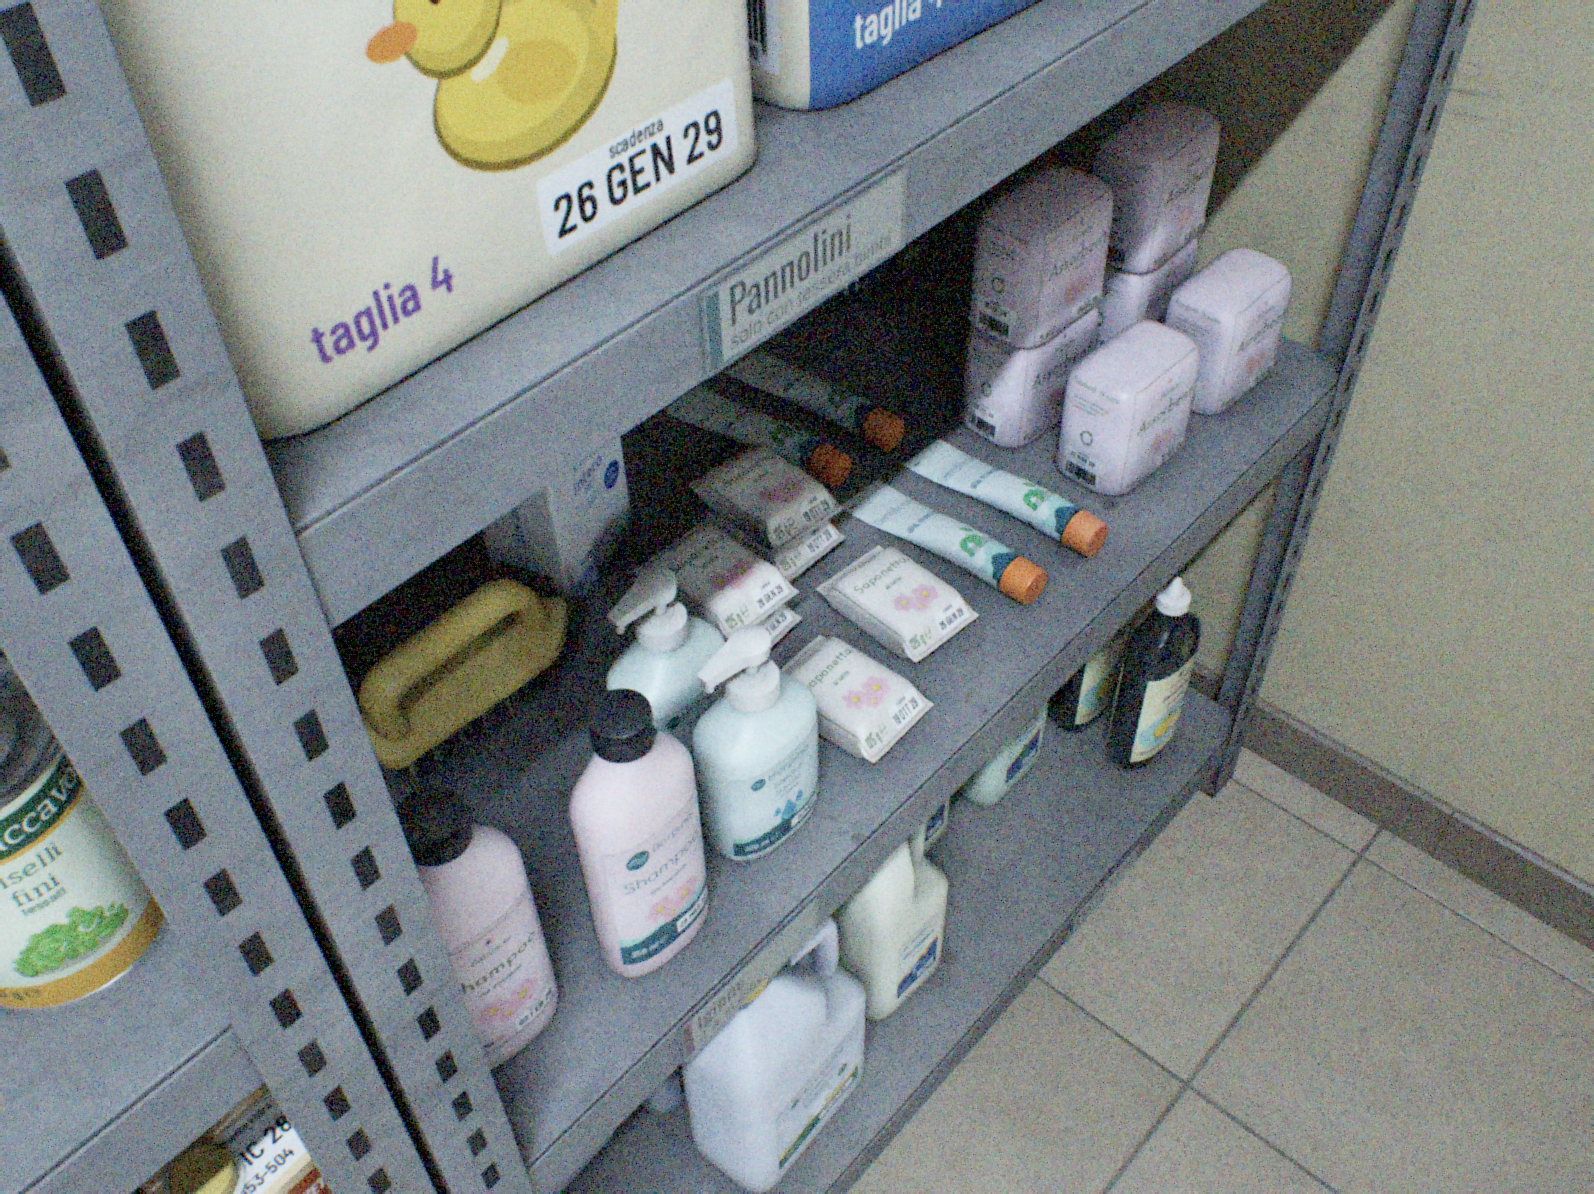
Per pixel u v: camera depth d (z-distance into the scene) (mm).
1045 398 1130
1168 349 1074
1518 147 1083
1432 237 1166
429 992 608
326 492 450
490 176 473
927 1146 1334
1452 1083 1367
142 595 404
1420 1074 1373
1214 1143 1332
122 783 431
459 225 472
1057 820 1453
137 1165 524
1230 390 1160
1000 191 1439
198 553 411
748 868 888
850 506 1104
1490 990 1431
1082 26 652
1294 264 1263
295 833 498
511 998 769
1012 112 625
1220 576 1528
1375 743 1512
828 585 1027
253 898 498
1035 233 1015
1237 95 1211
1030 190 1046
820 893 883
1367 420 1301
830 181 568
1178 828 1564
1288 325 1302
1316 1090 1364
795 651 1007
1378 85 1128
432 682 945
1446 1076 1372
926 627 987
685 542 989
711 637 880
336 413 469
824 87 596
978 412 1144
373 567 469
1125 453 1076
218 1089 538
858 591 1002
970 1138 1338
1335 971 1447
